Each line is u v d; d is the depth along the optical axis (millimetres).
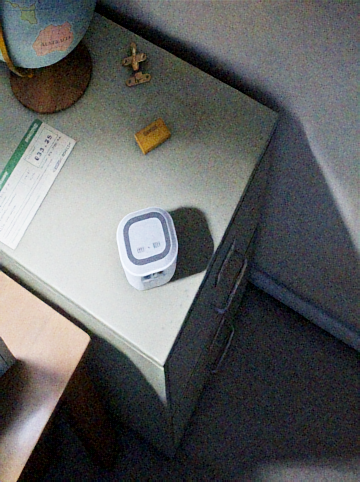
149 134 1056
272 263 1602
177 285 956
